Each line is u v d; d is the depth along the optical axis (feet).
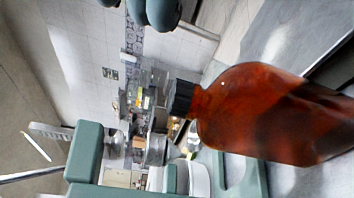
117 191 0.937
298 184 0.826
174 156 1.142
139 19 0.258
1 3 7.945
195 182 1.687
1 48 8.591
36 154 12.704
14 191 9.207
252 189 1.031
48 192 15.236
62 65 10.690
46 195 11.352
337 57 0.571
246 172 1.104
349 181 0.633
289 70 0.678
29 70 10.854
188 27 8.657
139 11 0.248
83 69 10.888
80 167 0.902
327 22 0.554
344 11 0.508
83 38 9.198
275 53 0.763
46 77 11.541
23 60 10.222
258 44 0.888
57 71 11.091
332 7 0.544
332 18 0.540
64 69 10.940
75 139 0.937
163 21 0.224
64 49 9.776
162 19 0.222
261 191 0.967
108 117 15.081
